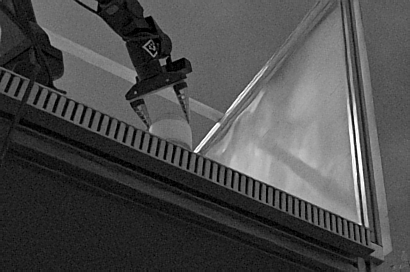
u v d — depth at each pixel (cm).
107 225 105.4
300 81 180.4
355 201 131.8
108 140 88.6
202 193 98.5
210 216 96.8
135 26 130.3
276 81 196.8
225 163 209.9
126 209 102.3
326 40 175.4
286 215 101.2
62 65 103.1
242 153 198.7
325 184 144.2
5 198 100.1
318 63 173.2
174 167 92.8
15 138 84.5
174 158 93.7
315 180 149.2
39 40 99.3
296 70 186.4
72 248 110.2
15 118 76.9
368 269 112.0
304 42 188.6
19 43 99.3
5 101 83.2
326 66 168.7
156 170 93.3
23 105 78.6
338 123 150.8
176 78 131.2
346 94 143.9
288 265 106.1
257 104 203.8
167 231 106.6
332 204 138.7
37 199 100.3
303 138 164.6
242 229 99.1
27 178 96.6
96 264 113.8
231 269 115.2
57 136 88.6
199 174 94.6
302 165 159.4
